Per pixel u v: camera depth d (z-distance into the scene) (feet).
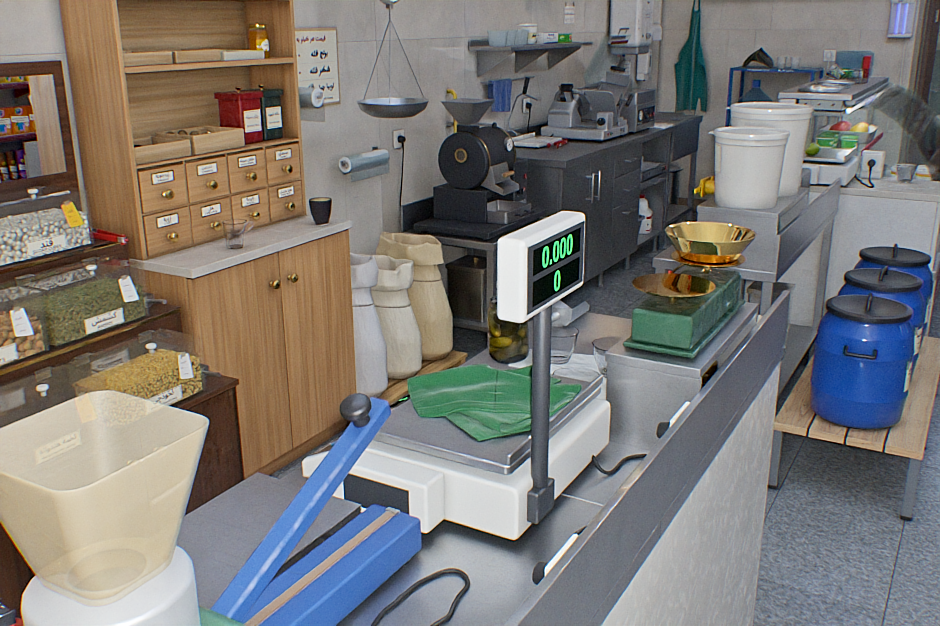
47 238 8.582
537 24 16.919
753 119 10.347
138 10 9.847
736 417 5.759
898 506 10.184
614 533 3.869
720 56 24.153
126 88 8.969
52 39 9.060
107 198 9.483
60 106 9.191
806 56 23.091
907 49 21.914
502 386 4.917
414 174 15.164
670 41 24.706
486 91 16.869
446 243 14.092
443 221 14.515
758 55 22.650
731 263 5.664
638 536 4.199
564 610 3.460
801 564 9.118
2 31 8.597
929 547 9.393
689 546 5.204
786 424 10.284
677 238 5.638
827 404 10.230
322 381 11.355
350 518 4.310
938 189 13.101
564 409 4.661
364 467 4.403
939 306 17.205
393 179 14.649
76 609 2.244
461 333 15.899
